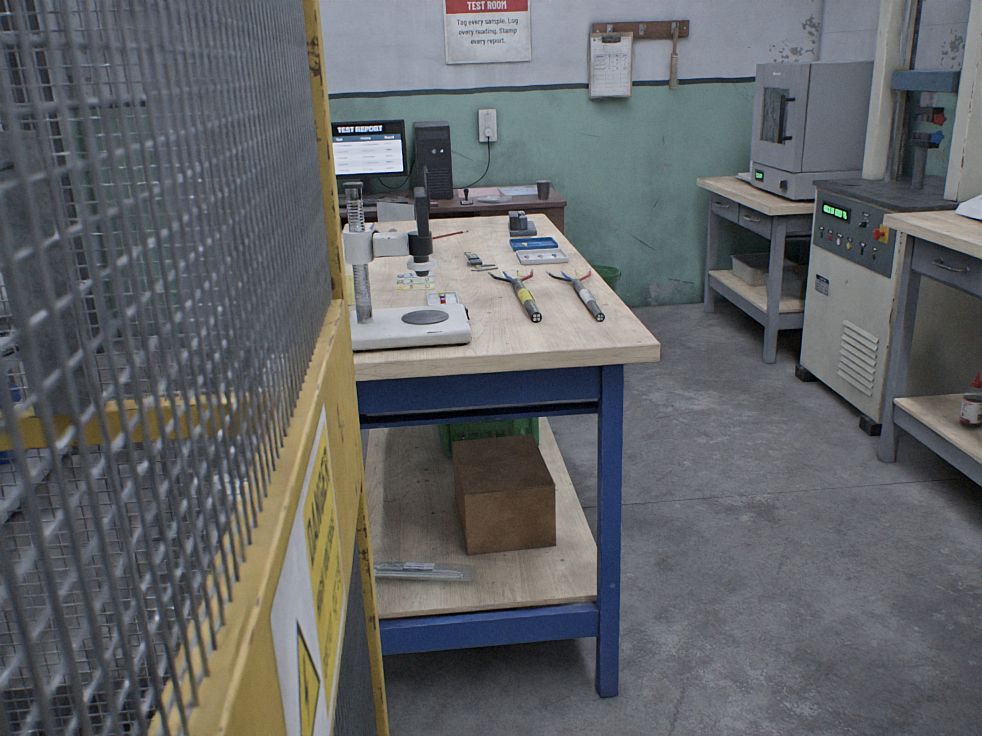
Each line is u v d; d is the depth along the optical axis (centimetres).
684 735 183.7
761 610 223.7
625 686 198.6
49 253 84.9
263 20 55.6
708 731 184.5
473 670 205.8
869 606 223.7
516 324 177.6
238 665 33.1
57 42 22.8
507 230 276.0
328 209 82.0
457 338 164.0
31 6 393.6
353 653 83.8
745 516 269.2
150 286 29.0
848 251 331.2
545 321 178.9
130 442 25.8
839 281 340.8
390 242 163.9
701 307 491.8
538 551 208.9
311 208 73.9
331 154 81.2
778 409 348.3
